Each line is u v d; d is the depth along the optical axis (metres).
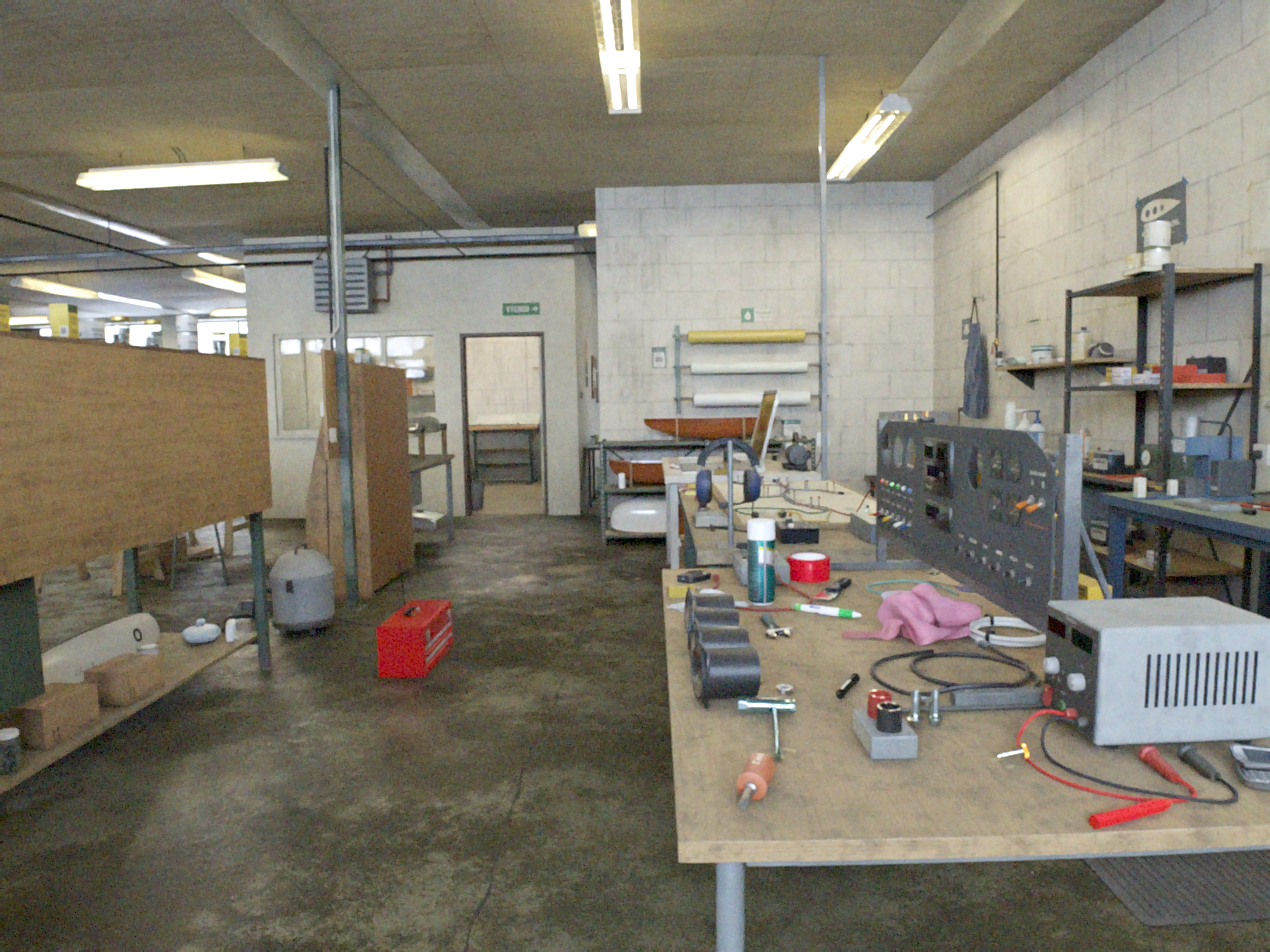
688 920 1.955
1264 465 3.303
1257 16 3.226
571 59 4.560
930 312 7.375
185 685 3.682
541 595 5.378
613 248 7.412
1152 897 1.956
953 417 6.932
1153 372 3.606
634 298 7.442
